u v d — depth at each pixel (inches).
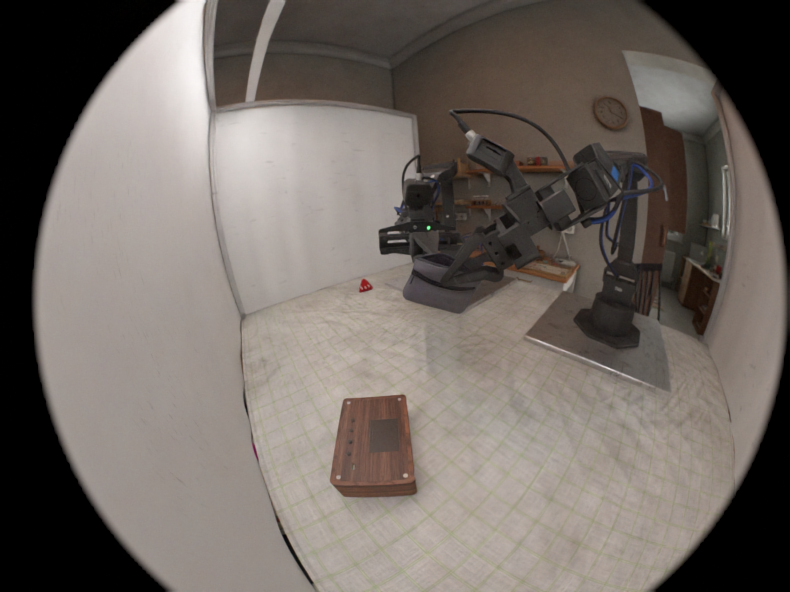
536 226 8.25
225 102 38.93
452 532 6.17
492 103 50.94
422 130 76.26
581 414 10.65
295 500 7.38
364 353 19.51
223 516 3.08
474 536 5.81
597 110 29.15
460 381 15.49
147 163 3.68
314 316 27.11
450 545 5.57
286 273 32.07
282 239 30.20
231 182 22.24
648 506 3.18
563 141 41.44
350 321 25.33
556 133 41.79
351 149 32.46
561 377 14.10
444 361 17.79
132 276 3.35
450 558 4.97
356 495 7.88
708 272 40.44
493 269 8.97
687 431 5.08
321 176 31.02
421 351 19.30
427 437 11.40
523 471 8.43
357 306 29.10
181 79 3.85
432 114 69.35
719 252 39.57
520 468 8.63
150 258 4.85
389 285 34.82
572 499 6.05
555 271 44.50
